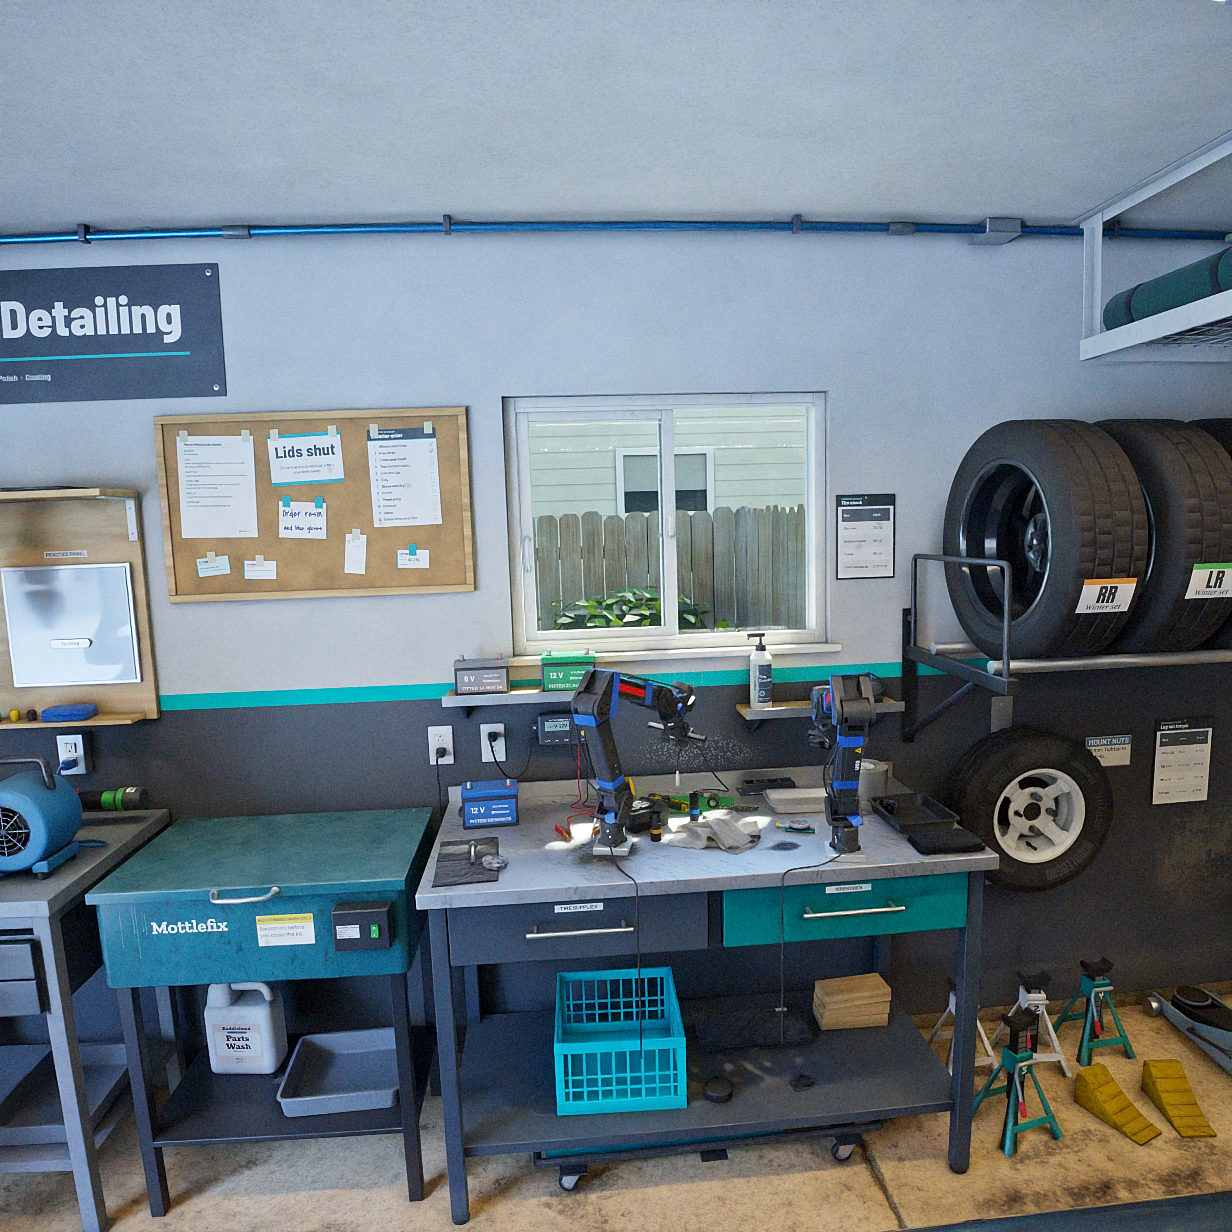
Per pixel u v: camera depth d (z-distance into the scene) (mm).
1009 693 1868
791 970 2514
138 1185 2006
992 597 2194
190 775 2293
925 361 2322
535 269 2206
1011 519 2235
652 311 2245
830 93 1521
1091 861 2316
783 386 2298
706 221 2186
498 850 1980
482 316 2210
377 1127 1932
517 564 2327
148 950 1806
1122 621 1828
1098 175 1910
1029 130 1677
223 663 2263
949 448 2358
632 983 2476
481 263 2193
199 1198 1967
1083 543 1740
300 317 2171
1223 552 1771
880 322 2299
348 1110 1983
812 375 2301
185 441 2171
